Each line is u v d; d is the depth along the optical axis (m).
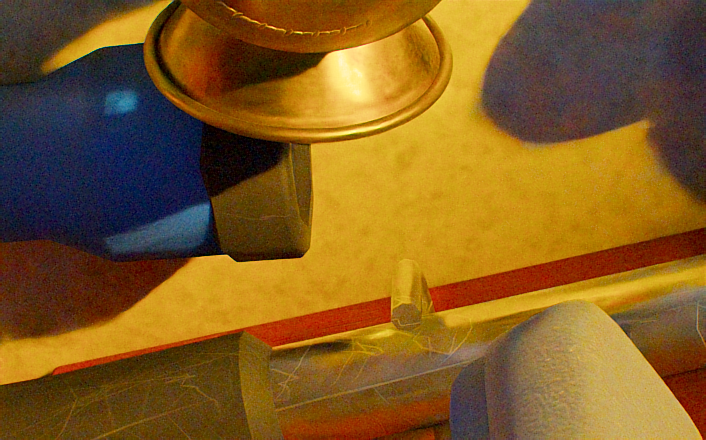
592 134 0.349
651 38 0.335
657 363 0.293
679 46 0.336
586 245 0.368
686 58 0.338
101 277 0.369
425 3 0.235
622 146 0.351
